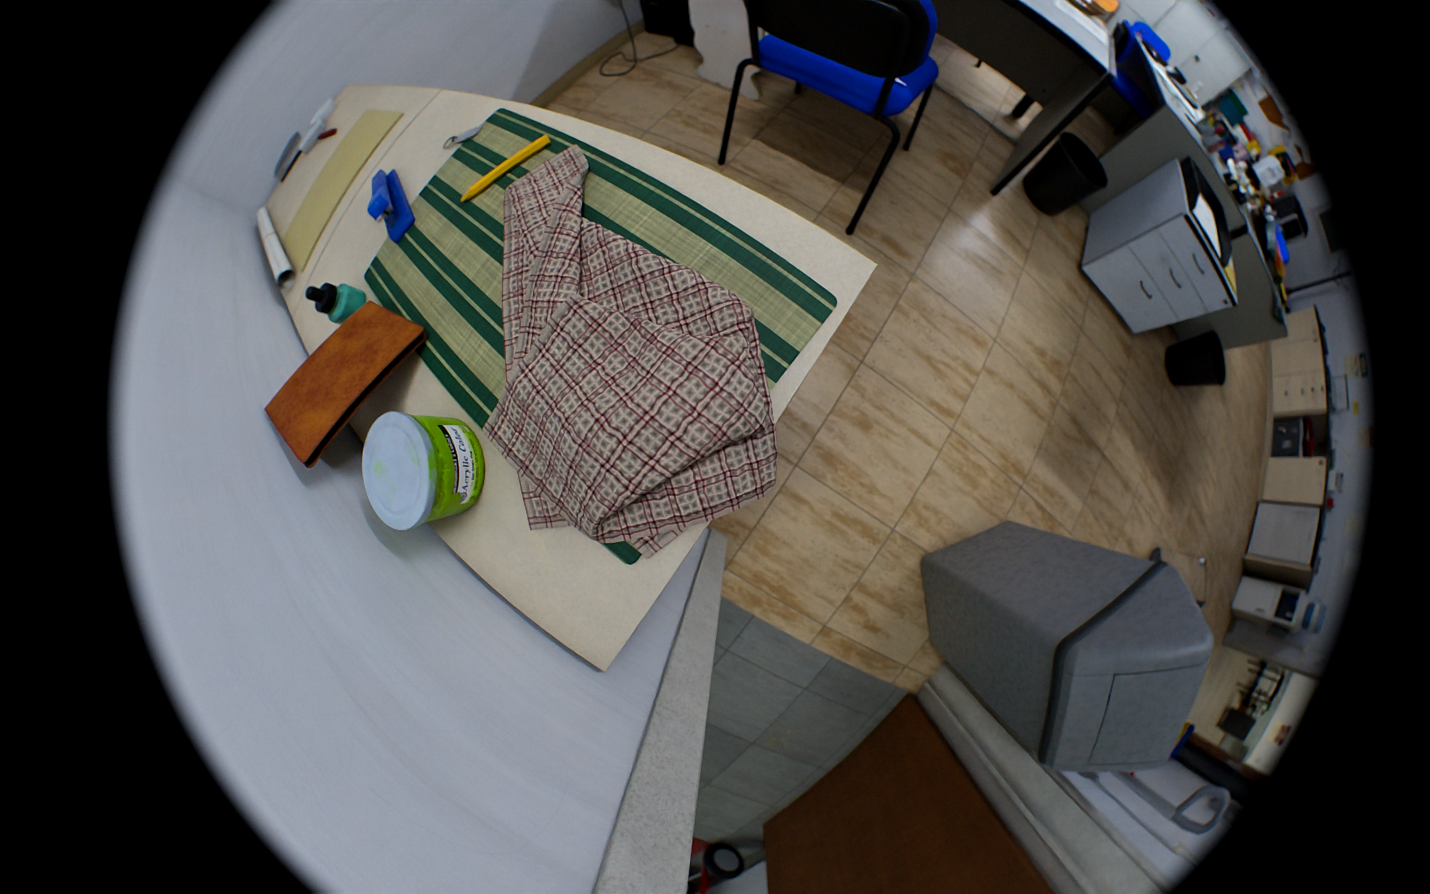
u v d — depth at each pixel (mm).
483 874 61
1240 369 1074
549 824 120
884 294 1051
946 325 1050
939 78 1097
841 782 896
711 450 265
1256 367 1082
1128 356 1056
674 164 302
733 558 1021
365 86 317
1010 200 1072
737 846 969
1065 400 1045
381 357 251
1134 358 1056
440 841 64
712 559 773
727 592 1018
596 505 258
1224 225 400
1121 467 1038
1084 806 260
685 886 109
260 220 263
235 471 109
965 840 401
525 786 138
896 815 621
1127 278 847
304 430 185
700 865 960
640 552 284
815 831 769
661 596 514
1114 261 847
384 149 306
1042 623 496
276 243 274
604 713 246
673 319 289
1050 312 1056
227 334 146
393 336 268
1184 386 1057
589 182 299
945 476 1033
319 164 308
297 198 305
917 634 1015
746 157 1066
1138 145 592
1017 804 399
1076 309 1059
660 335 269
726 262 296
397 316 282
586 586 288
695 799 191
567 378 270
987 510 1030
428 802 82
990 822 397
